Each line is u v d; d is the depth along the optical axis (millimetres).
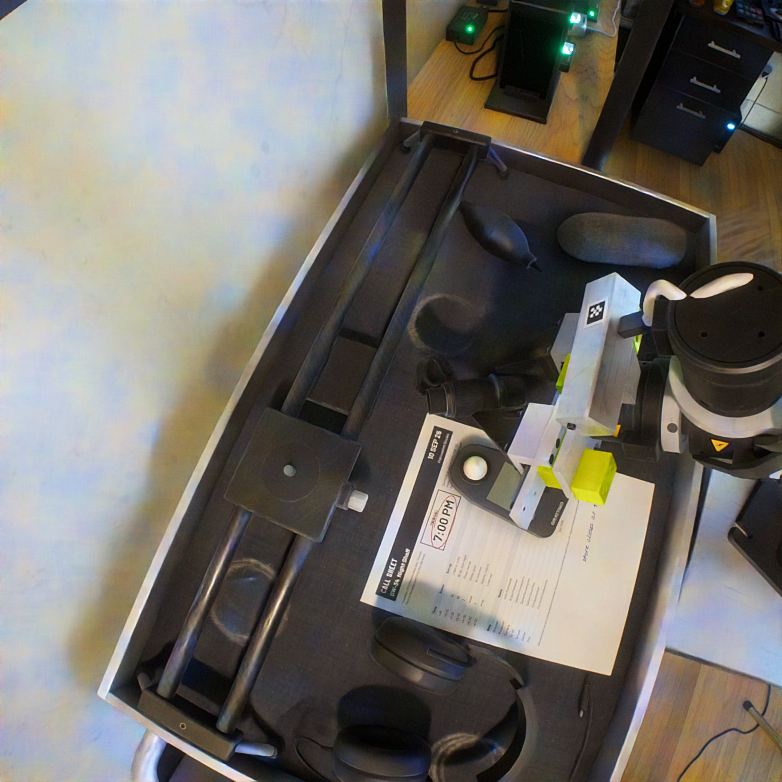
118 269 316
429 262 509
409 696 389
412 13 653
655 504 449
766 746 929
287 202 534
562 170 606
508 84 673
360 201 614
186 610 427
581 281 562
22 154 204
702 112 1575
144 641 409
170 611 426
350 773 303
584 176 598
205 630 418
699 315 175
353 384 475
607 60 753
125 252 317
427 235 598
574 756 353
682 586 409
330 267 584
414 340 538
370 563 443
